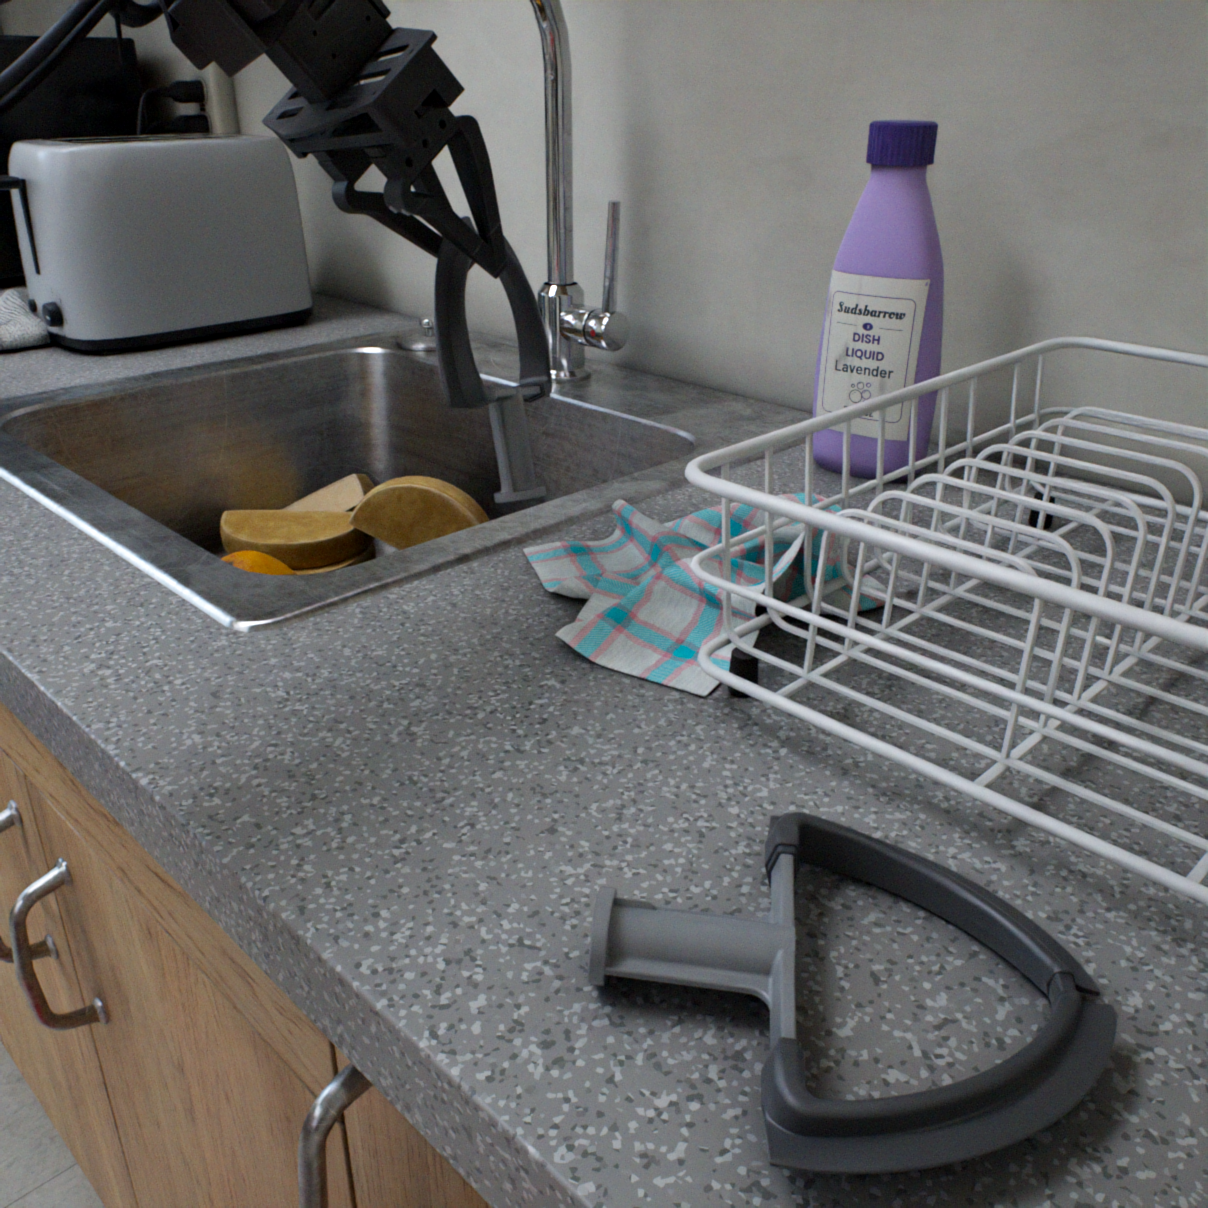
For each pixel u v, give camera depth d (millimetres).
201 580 602
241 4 460
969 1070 312
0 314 1165
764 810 421
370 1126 484
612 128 975
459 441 1061
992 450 514
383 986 340
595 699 496
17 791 799
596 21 952
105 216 1041
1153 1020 328
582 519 691
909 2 755
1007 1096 285
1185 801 427
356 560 997
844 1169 268
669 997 336
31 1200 1267
